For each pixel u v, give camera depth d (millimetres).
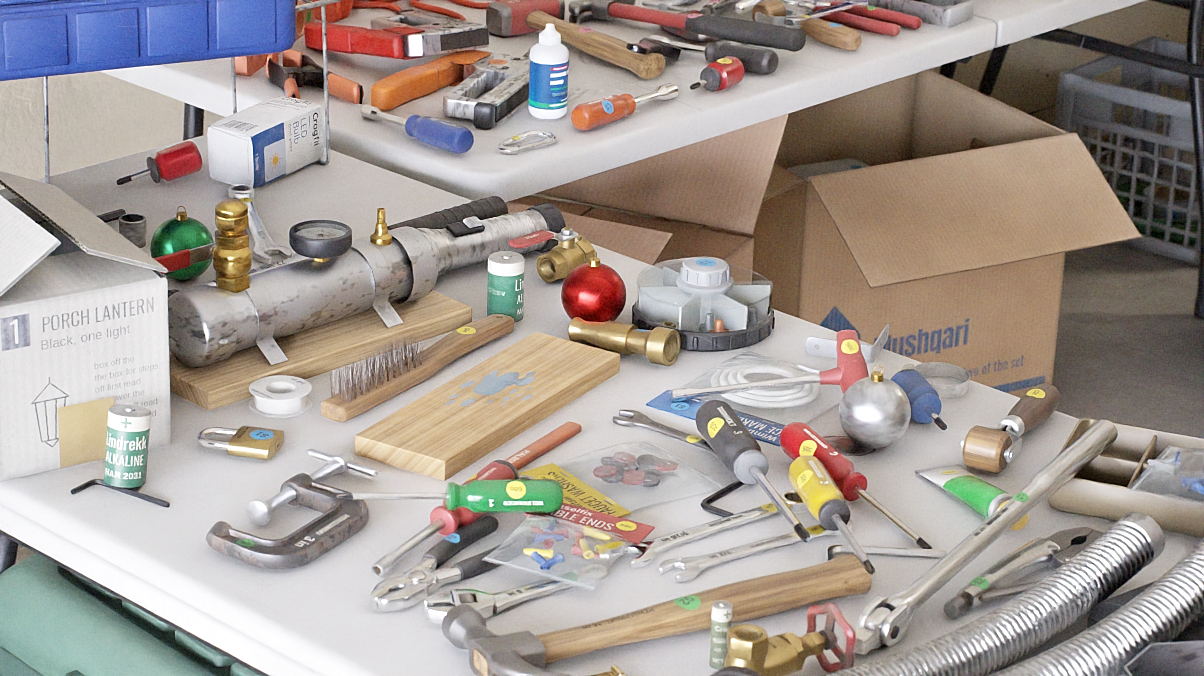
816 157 4497
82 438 2286
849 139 4518
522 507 2190
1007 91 5226
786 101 3323
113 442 2241
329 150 2986
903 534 2232
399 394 2450
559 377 2451
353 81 3195
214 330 2414
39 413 2259
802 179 4002
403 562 2157
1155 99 4898
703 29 3436
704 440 2373
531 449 2336
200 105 3271
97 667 2587
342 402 2393
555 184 3062
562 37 3416
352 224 2836
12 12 2561
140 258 2278
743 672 1849
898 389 2360
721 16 3581
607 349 2548
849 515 2197
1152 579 2175
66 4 2580
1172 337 4622
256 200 2891
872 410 2344
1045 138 4194
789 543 2203
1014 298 4272
